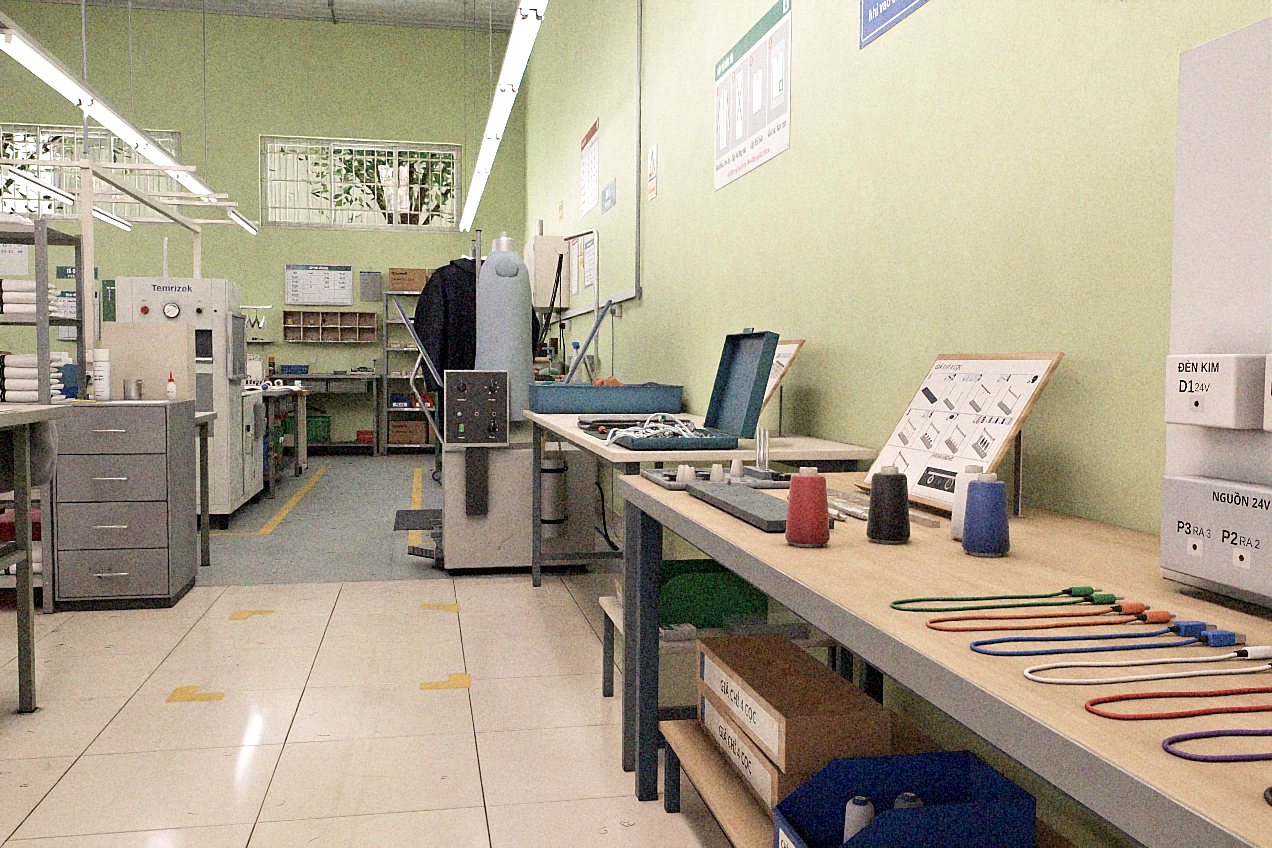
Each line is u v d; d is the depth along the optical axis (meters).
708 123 4.372
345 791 2.530
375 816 2.392
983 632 1.049
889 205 2.681
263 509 7.369
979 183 2.247
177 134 11.662
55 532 4.273
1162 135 1.691
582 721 3.038
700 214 4.503
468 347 5.683
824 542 1.534
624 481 2.408
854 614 1.126
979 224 2.248
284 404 8.549
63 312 11.459
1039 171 2.029
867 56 2.810
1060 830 1.969
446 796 2.505
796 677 2.100
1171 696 0.846
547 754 2.780
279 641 3.886
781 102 3.474
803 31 3.280
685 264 4.763
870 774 1.815
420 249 12.156
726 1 4.108
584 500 5.175
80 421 4.267
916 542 1.584
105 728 2.952
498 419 5.031
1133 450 1.763
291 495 8.156
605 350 6.858
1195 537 1.198
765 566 1.417
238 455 6.715
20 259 11.361
